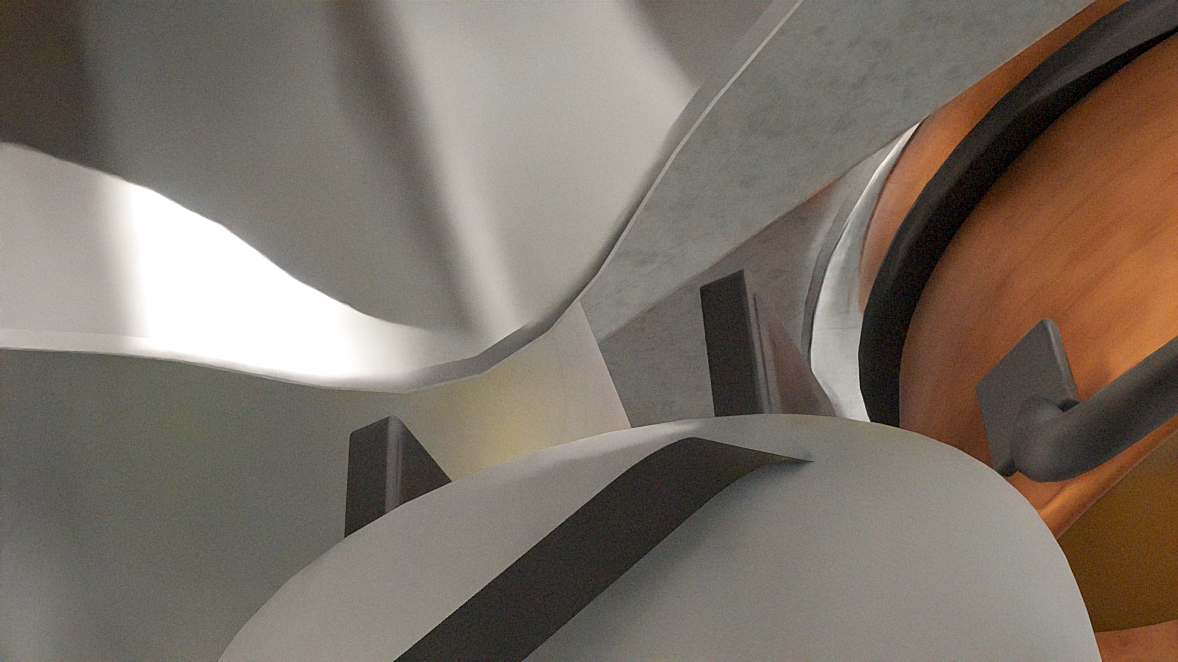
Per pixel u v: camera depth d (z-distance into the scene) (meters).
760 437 0.147
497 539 0.144
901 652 0.132
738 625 0.133
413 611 0.143
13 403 0.307
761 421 0.150
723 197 0.428
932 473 0.147
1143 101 0.607
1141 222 0.574
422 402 0.293
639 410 0.723
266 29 0.211
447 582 0.143
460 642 0.132
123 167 0.190
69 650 0.280
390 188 0.203
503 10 0.201
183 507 0.281
